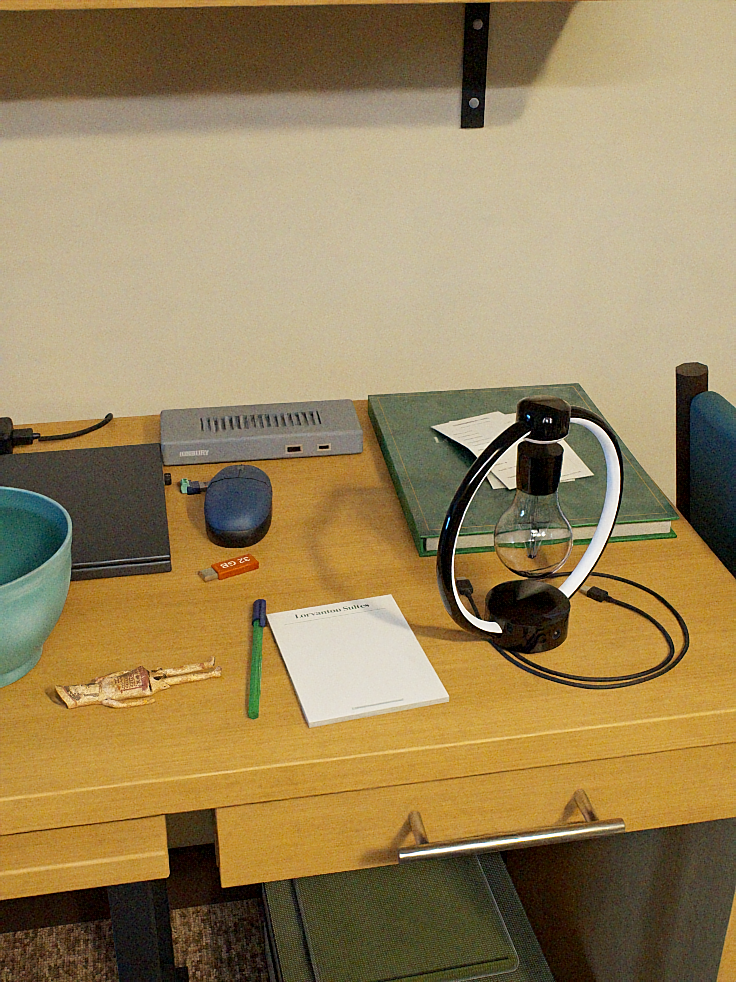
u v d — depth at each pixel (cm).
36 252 123.5
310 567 105.2
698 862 108.1
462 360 138.1
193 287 128.2
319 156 124.2
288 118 121.9
